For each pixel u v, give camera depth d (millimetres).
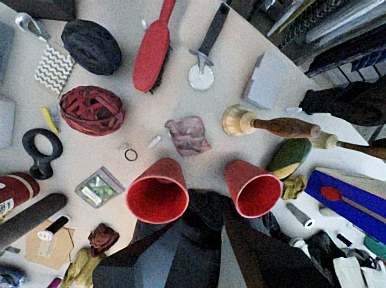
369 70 835
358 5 399
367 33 474
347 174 290
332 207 246
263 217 281
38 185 214
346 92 173
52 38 160
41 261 264
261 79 199
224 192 280
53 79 172
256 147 259
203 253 178
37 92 176
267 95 208
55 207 203
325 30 500
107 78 187
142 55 156
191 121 216
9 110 170
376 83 136
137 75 162
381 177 377
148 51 156
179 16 178
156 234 76
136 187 168
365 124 158
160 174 145
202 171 256
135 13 168
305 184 289
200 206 237
